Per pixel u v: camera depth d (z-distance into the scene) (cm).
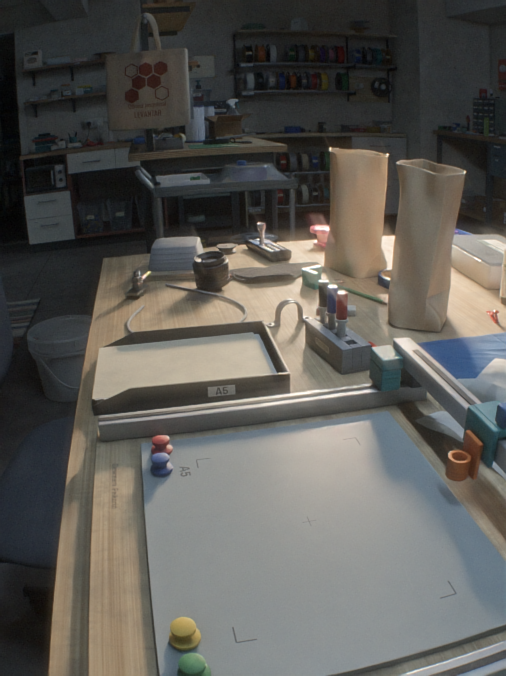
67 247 477.8
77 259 440.5
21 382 242.2
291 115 520.0
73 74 466.2
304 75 506.6
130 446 55.3
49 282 385.0
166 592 36.8
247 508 45.2
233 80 497.5
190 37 474.3
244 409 57.6
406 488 46.5
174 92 222.6
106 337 84.8
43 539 82.6
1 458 187.1
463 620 32.7
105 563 40.3
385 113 534.2
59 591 38.8
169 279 110.4
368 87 519.1
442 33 450.6
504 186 491.0
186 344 77.2
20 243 515.8
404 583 36.5
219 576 38.2
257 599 36.1
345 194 104.3
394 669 30.5
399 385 59.2
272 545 41.1
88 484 51.5
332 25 491.0
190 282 108.7
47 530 84.1
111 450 54.7
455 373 69.5
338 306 71.6
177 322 89.4
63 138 488.7
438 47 455.5
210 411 57.2
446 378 51.4
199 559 39.9
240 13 472.8
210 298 99.3
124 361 72.8
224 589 37.1
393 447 52.3
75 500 49.2
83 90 456.0
